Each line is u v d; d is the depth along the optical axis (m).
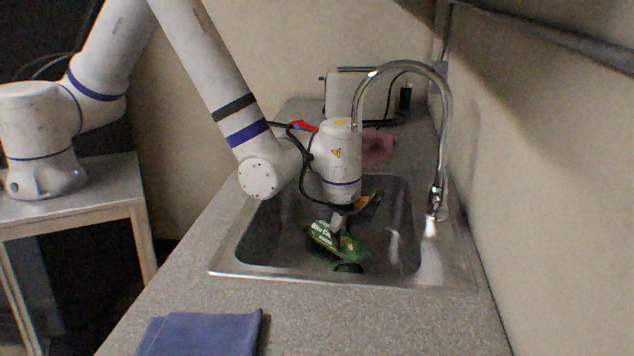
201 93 0.912
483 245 0.856
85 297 1.846
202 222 1.003
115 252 2.050
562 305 0.500
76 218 1.130
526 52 0.664
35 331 1.556
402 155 1.375
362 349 0.661
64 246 1.703
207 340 0.670
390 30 1.826
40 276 1.627
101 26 1.100
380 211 1.281
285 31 1.883
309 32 1.871
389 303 0.754
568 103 0.511
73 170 1.213
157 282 0.807
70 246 1.737
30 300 1.686
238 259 0.911
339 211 1.055
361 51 1.876
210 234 0.957
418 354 0.652
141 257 1.242
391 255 1.174
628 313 0.373
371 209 1.037
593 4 0.462
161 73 2.032
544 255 0.558
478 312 0.733
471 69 1.046
